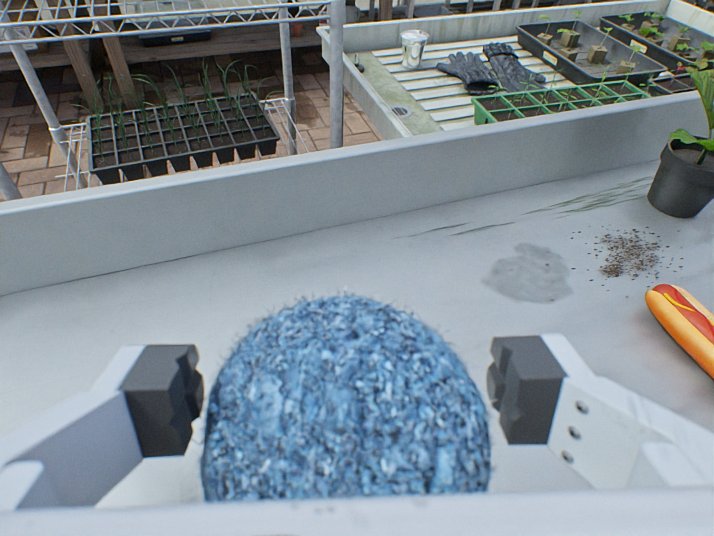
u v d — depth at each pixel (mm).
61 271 481
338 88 886
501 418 98
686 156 597
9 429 381
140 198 454
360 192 549
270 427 87
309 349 92
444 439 88
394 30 1306
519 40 1365
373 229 572
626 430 78
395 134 935
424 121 1048
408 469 84
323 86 2733
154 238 493
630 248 566
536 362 91
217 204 490
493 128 558
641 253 562
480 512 52
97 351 435
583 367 89
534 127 573
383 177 545
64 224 445
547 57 1267
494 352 102
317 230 567
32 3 2275
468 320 479
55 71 2727
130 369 89
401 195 576
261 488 85
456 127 1025
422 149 535
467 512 52
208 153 1054
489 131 554
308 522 51
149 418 87
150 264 516
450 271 527
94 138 1067
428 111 1082
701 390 433
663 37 1474
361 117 2496
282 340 98
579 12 1341
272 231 543
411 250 549
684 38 1369
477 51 1335
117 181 1018
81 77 2259
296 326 99
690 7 1513
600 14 1509
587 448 86
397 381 89
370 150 514
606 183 663
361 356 91
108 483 85
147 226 479
